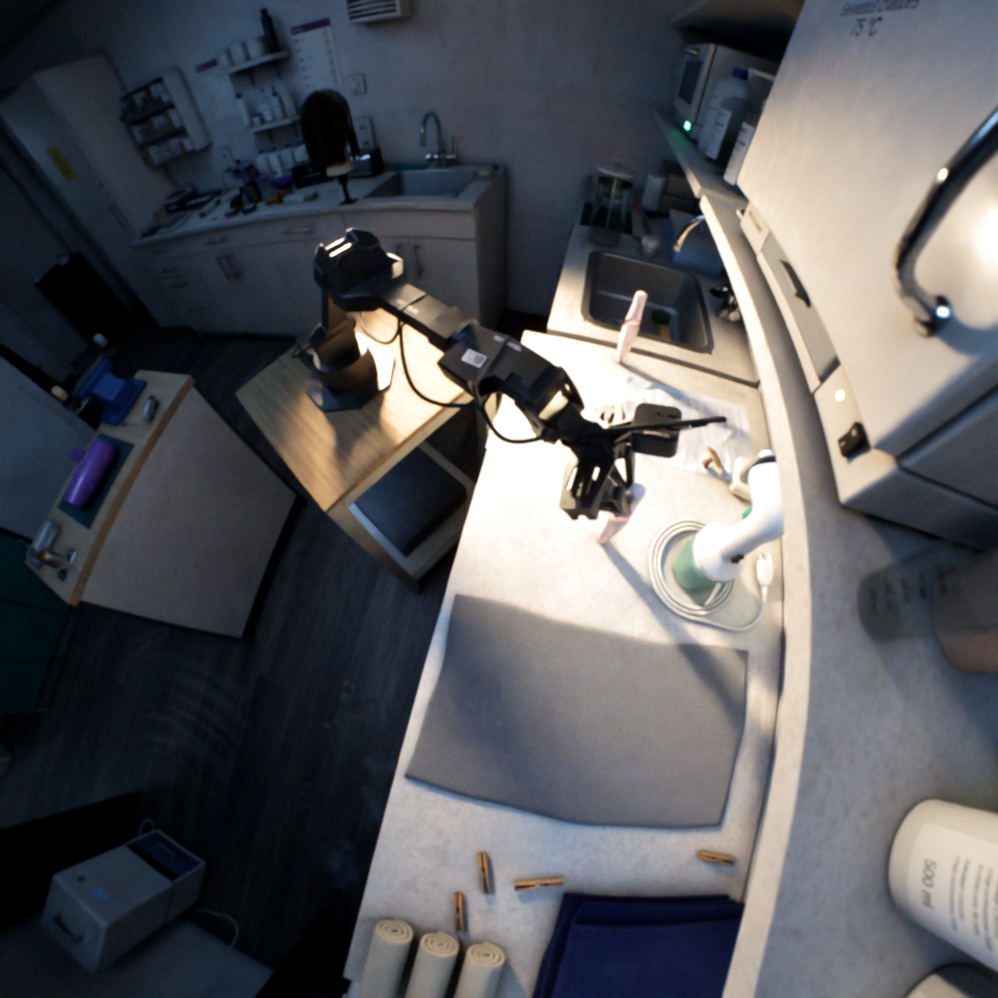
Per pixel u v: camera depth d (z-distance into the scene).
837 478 0.189
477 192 1.198
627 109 1.017
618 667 0.509
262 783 1.049
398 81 1.042
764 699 0.474
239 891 0.810
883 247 0.121
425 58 0.946
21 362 1.063
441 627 0.542
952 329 0.086
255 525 1.265
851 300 0.152
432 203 1.158
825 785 0.121
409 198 1.186
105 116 0.891
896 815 0.105
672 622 0.542
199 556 0.985
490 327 1.944
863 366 0.145
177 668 1.225
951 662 0.139
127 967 0.427
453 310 0.387
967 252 0.074
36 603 1.005
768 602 0.549
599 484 0.377
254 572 1.292
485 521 0.619
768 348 0.262
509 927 0.326
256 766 1.079
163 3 0.613
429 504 1.338
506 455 0.675
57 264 1.658
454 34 0.850
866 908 0.084
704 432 0.705
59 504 0.634
